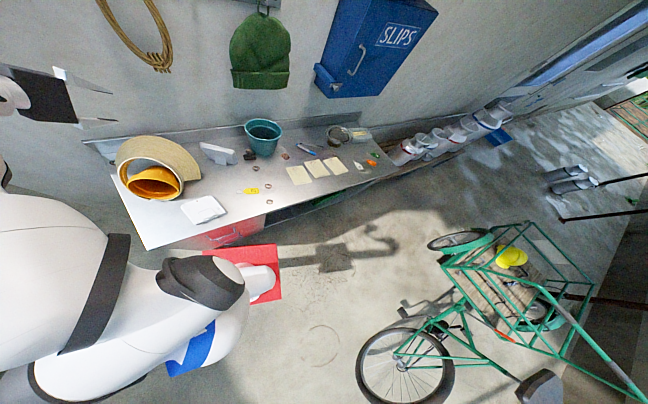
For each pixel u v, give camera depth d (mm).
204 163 808
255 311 1332
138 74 520
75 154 678
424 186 2431
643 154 6465
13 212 140
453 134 1649
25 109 290
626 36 1772
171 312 179
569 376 1806
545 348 1914
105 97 542
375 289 1656
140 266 1253
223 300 208
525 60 1406
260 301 795
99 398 167
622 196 4271
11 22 358
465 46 967
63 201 1280
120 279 151
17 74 261
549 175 3463
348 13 536
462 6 726
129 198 670
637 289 2367
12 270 118
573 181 3194
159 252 1315
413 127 1860
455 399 1468
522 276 1667
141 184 654
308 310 1433
